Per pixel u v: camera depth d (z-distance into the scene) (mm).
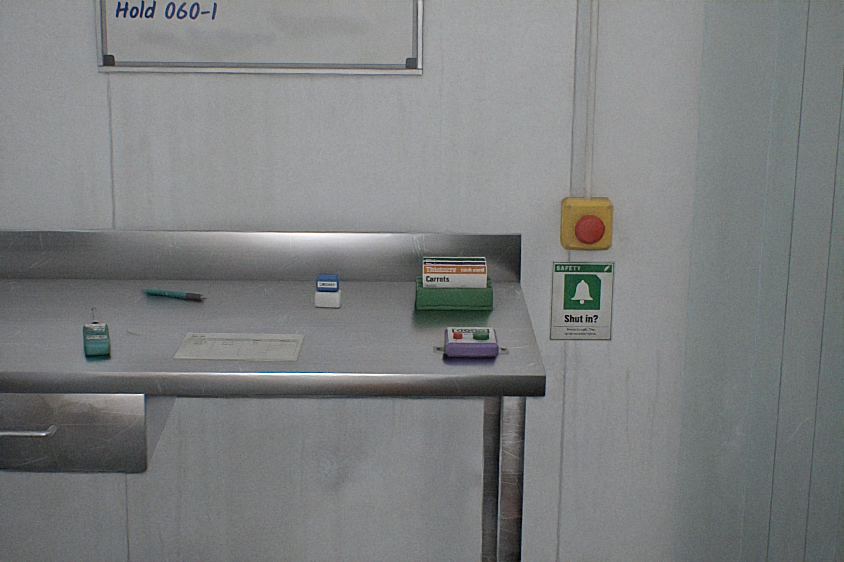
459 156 3145
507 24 3077
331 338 2791
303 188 3158
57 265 3149
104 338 2694
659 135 3138
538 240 3192
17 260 3146
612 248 3199
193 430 3291
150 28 3060
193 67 3078
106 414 2641
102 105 3109
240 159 3141
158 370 2608
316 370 2618
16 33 3069
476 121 3126
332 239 3142
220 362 2653
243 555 3368
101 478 3317
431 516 3349
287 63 3081
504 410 2657
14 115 3112
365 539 3361
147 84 3099
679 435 3308
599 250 3199
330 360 2670
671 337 3250
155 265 3152
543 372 2621
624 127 3133
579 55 3094
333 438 3300
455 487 3332
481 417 3291
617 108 3123
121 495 3328
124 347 2727
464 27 3077
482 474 3246
